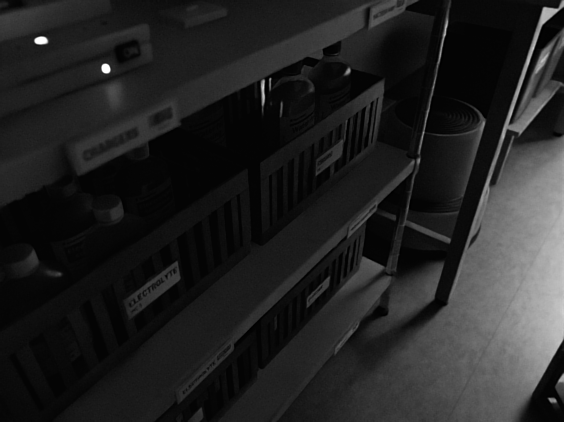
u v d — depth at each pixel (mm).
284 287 783
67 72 413
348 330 1167
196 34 547
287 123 873
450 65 1783
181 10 583
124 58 444
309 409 1171
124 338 683
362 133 998
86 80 429
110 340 624
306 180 877
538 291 1475
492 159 1103
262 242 836
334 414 1162
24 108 397
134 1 641
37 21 427
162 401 624
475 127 1429
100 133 386
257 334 998
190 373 652
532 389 1222
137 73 461
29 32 425
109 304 668
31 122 384
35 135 369
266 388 1034
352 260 1250
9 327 494
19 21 416
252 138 1117
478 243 1640
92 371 619
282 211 850
